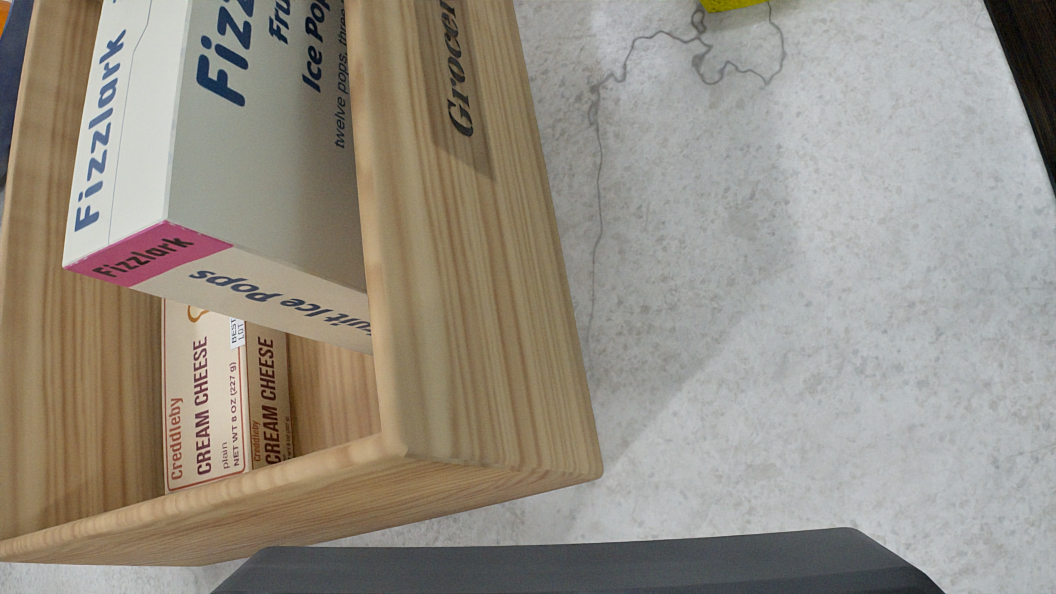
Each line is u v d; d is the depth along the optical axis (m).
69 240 0.260
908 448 0.282
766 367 0.316
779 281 0.321
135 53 0.266
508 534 0.355
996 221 0.283
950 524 0.268
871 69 0.320
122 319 0.448
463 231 0.300
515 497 0.348
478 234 0.309
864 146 0.315
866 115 0.317
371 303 0.248
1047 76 1.105
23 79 0.431
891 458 0.284
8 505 0.352
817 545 0.113
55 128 0.441
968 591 0.260
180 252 0.256
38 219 0.416
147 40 0.264
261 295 0.304
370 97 0.273
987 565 0.258
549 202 0.377
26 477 0.366
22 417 0.374
